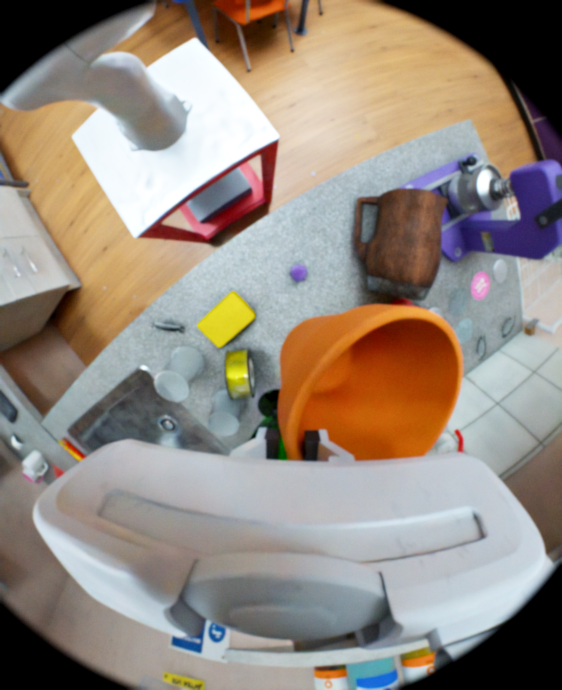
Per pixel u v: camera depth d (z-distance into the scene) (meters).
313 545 0.056
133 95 0.209
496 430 0.345
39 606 0.383
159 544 0.051
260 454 0.130
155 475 0.084
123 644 0.284
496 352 0.476
